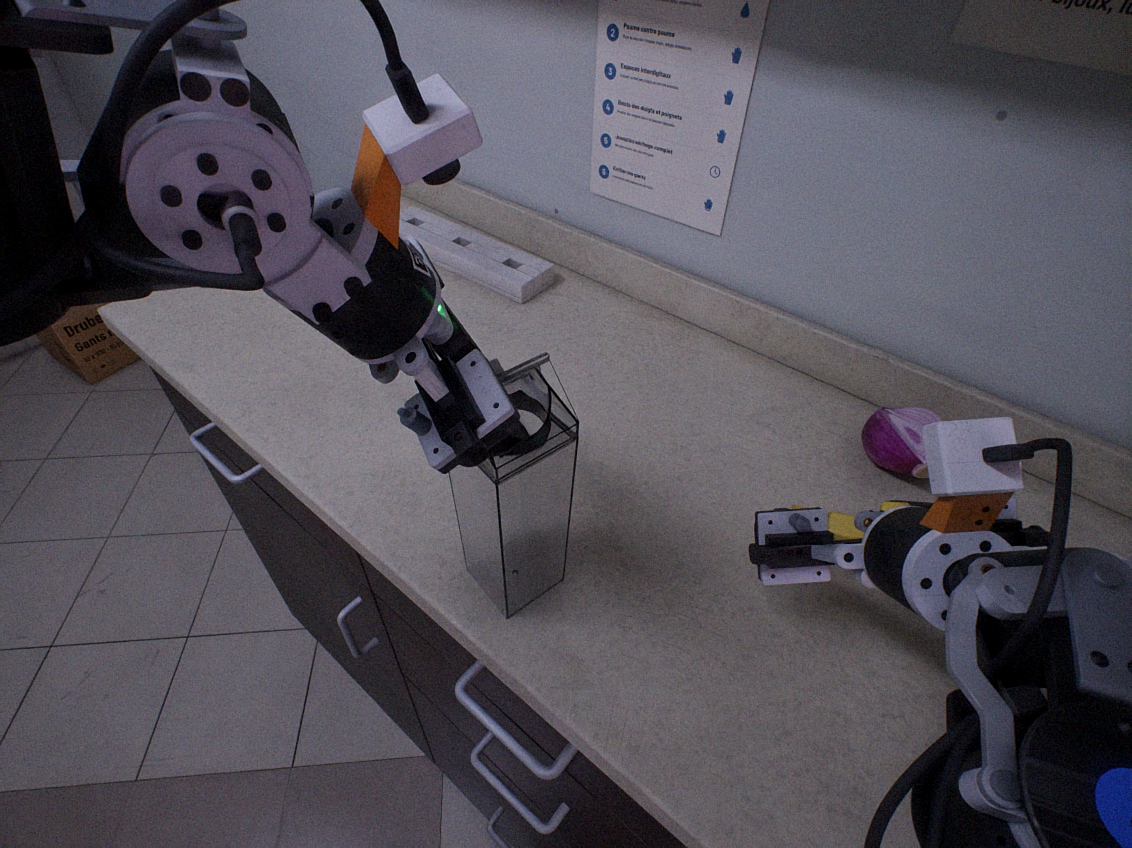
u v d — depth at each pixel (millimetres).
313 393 669
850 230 606
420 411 291
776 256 672
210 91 176
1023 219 511
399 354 273
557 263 876
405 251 264
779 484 587
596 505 565
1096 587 224
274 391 670
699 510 563
